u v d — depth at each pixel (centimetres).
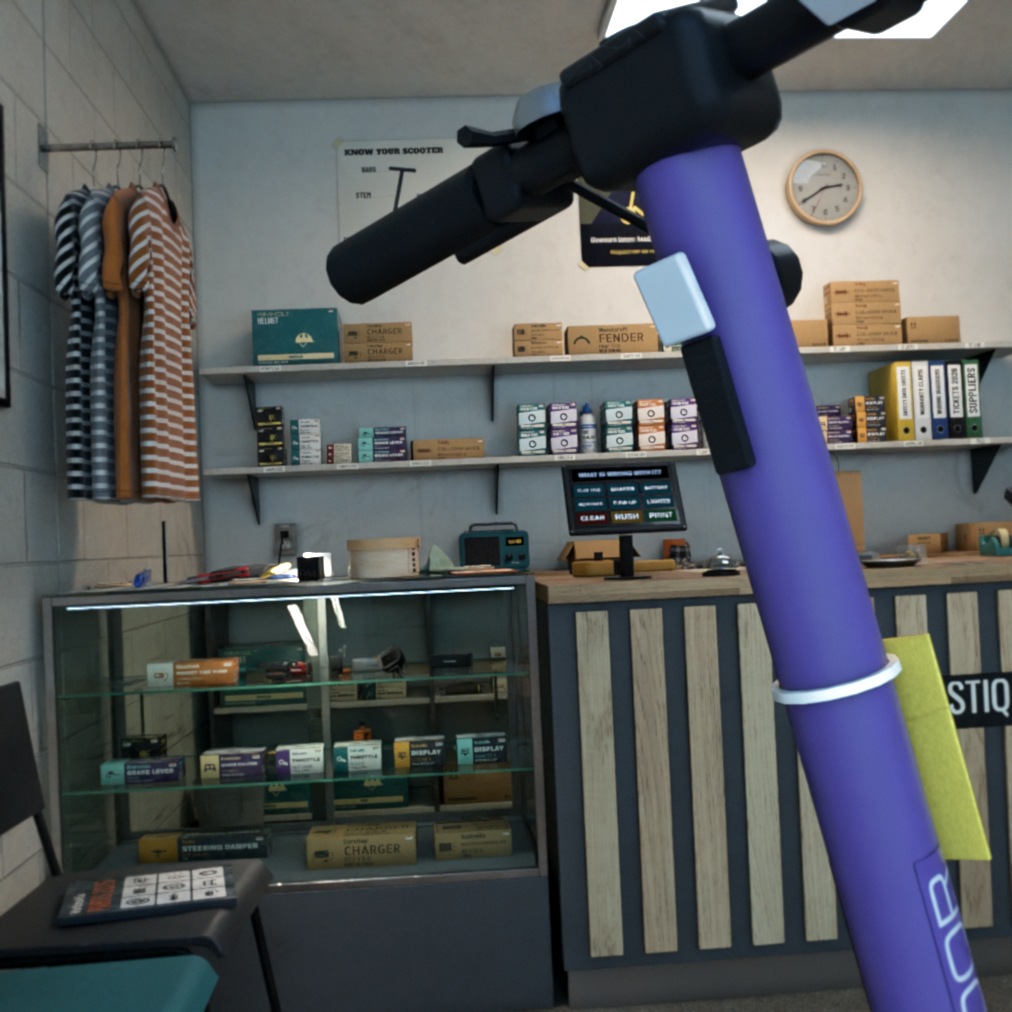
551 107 45.7
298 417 436.4
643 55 40.6
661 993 247.3
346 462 410.7
